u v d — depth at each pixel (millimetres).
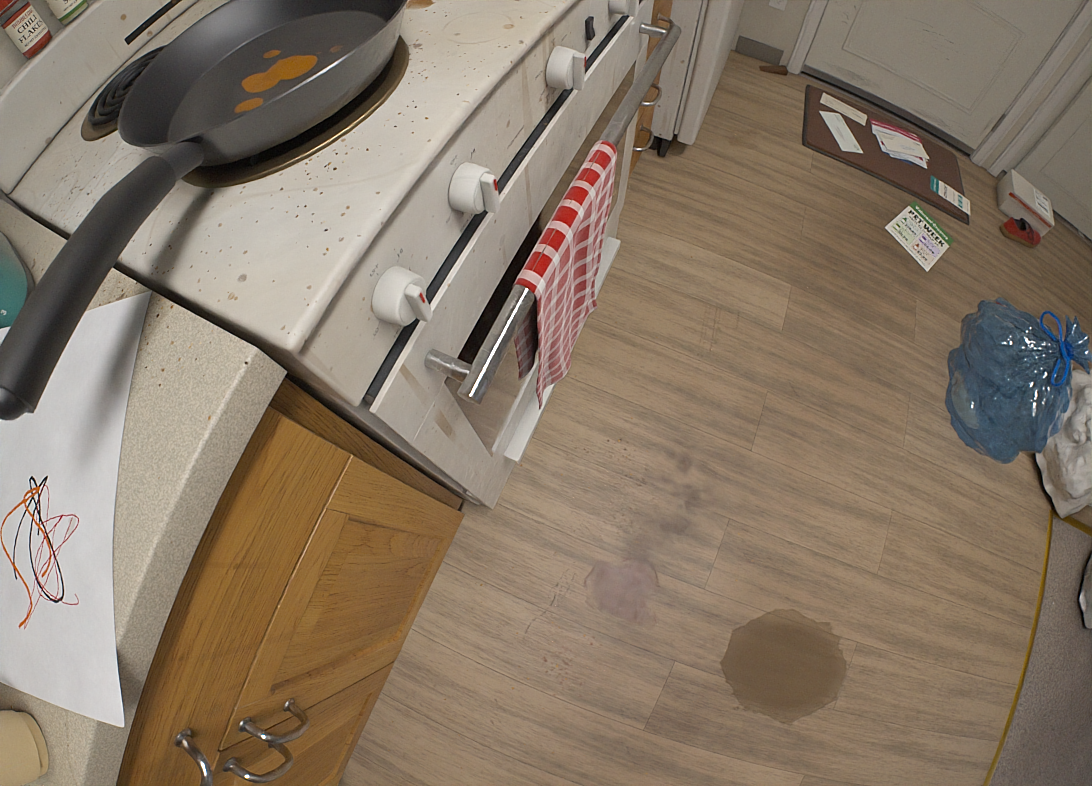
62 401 232
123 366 239
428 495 771
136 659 195
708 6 925
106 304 259
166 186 212
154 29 421
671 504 1089
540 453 1143
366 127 300
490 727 918
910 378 1177
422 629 1002
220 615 302
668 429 1154
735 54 1729
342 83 261
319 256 259
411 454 574
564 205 456
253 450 295
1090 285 1300
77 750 152
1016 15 891
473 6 361
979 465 1073
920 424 1128
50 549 196
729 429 1148
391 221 296
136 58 411
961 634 910
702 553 1045
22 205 329
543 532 1077
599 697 938
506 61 324
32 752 134
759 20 1555
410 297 307
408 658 978
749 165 1466
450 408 516
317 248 262
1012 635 883
